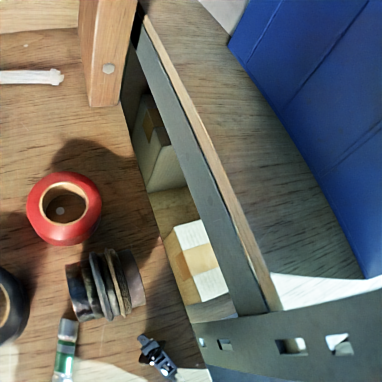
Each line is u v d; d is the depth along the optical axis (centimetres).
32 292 16.6
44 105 24.4
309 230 16.1
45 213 19.6
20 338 14.8
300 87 17.8
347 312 8.6
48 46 29.0
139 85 51.5
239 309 16.7
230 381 90.0
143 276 19.8
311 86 17.1
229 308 52.3
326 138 17.0
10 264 16.9
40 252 18.1
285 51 18.3
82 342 16.1
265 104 21.3
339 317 8.9
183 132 19.9
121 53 21.4
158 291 19.6
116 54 21.3
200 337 22.5
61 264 18.2
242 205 15.3
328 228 16.7
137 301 15.6
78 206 20.8
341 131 15.8
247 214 15.1
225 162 16.5
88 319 14.6
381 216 14.2
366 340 7.8
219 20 27.0
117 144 24.9
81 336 16.3
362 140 14.4
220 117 18.5
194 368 17.5
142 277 19.7
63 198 20.7
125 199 22.4
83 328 16.6
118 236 20.7
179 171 55.1
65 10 29.3
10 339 13.4
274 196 16.5
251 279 15.0
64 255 18.6
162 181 56.4
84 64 26.6
